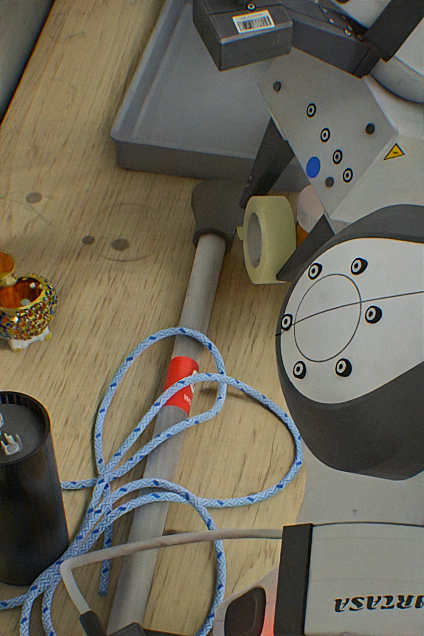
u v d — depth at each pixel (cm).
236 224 110.3
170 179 116.6
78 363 105.1
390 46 89.3
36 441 87.3
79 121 120.9
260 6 86.1
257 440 100.7
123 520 96.8
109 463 97.5
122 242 112.4
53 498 89.8
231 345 106.0
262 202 101.4
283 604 69.0
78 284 109.8
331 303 58.1
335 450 59.0
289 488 98.3
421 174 94.0
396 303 56.5
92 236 112.8
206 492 98.1
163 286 109.6
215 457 99.9
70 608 92.8
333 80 94.4
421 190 95.2
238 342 106.2
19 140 119.5
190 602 93.0
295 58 97.2
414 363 55.9
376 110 91.5
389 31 88.9
